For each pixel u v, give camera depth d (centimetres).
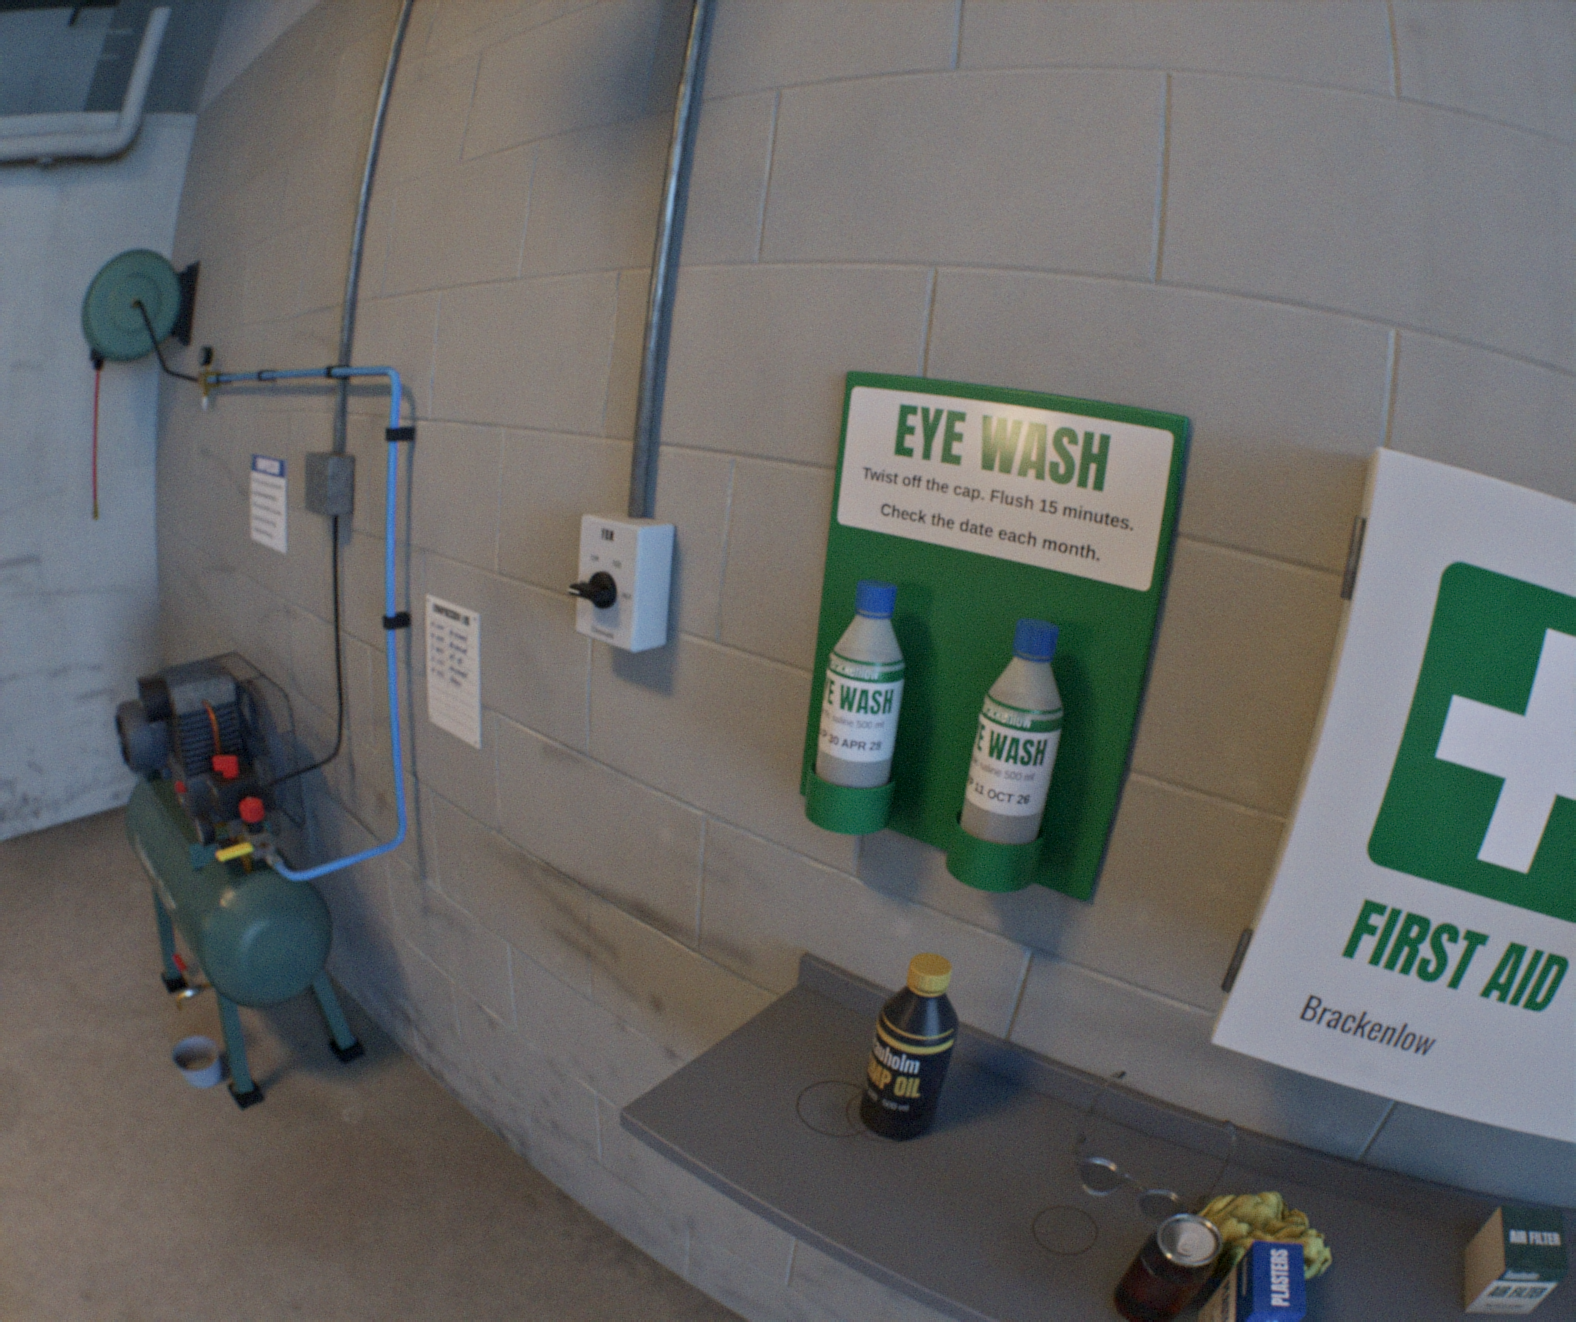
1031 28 62.6
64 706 217.4
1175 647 68.1
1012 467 72.3
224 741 143.8
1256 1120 68.7
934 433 75.7
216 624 201.0
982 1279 57.1
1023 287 69.3
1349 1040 48.0
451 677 127.0
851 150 75.4
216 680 139.8
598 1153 133.9
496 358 109.6
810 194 78.9
